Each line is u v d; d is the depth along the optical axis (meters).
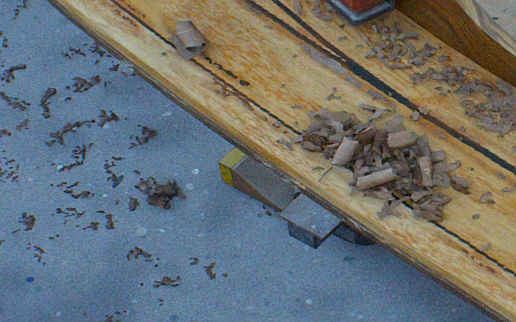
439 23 1.035
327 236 1.770
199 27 1.050
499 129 1.011
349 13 1.043
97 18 1.050
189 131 2.044
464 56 1.049
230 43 1.043
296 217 1.777
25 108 2.036
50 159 1.982
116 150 2.006
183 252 1.906
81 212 1.928
